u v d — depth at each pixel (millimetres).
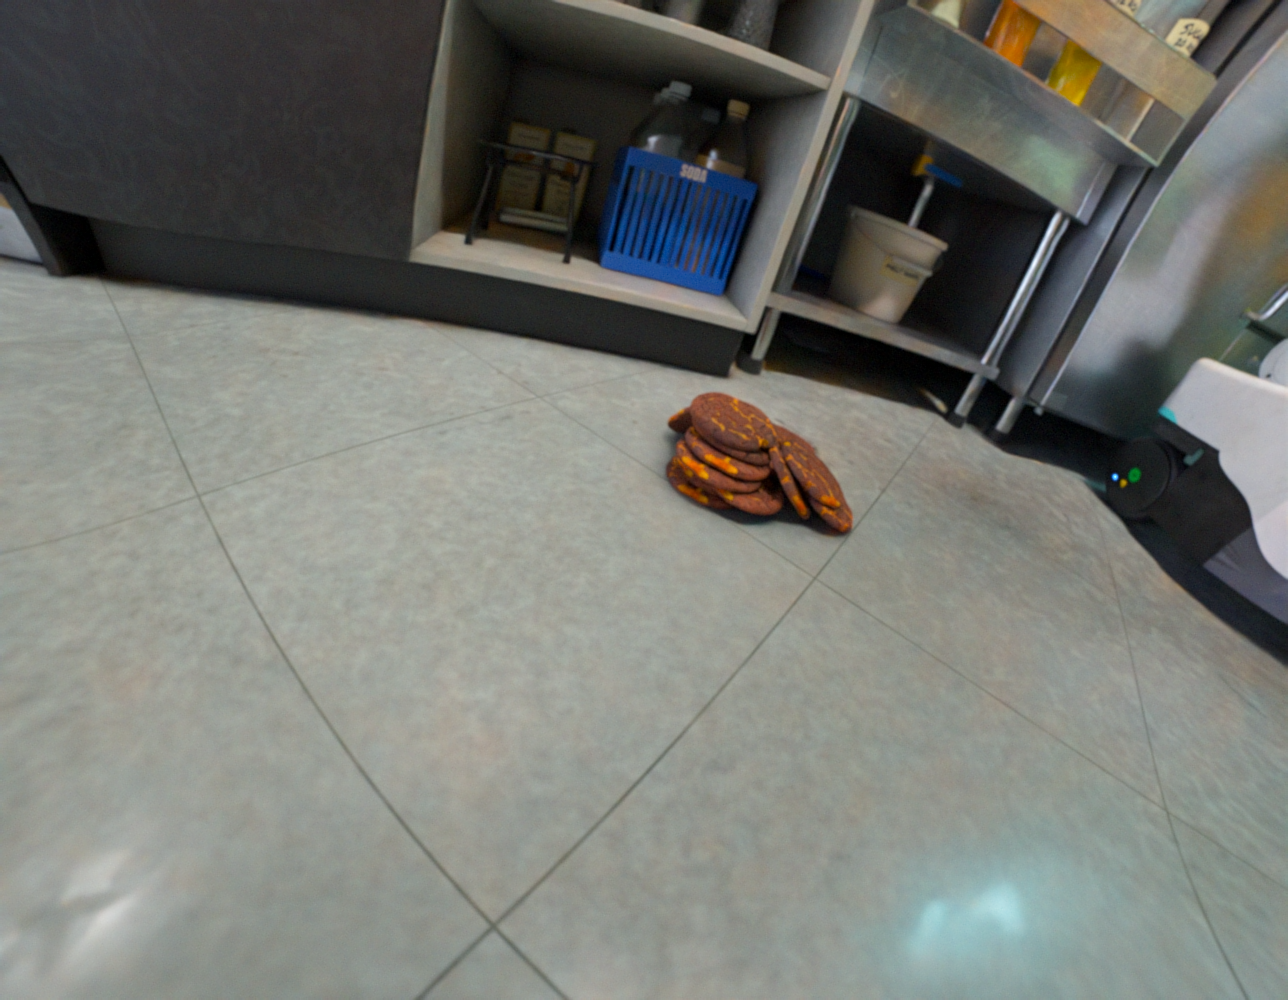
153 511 332
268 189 570
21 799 185
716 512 558
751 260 829
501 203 1110
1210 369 805
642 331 846
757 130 880
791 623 448
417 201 638
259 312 658
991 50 579
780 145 767
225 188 556
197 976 160
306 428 477
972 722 400
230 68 483
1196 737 448
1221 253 791
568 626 380
